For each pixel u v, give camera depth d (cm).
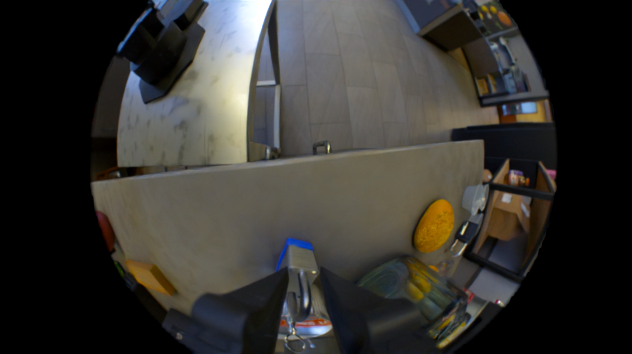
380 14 112.9
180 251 8.3
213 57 16.3
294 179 11.2
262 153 31.2
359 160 12.3
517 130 44.4
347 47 105.5
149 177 7.4
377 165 12.8
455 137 134.9
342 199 12.2
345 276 12.9
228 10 15.1
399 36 119.7
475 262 27.7
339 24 102.4
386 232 13.6
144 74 7.8
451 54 152.9
